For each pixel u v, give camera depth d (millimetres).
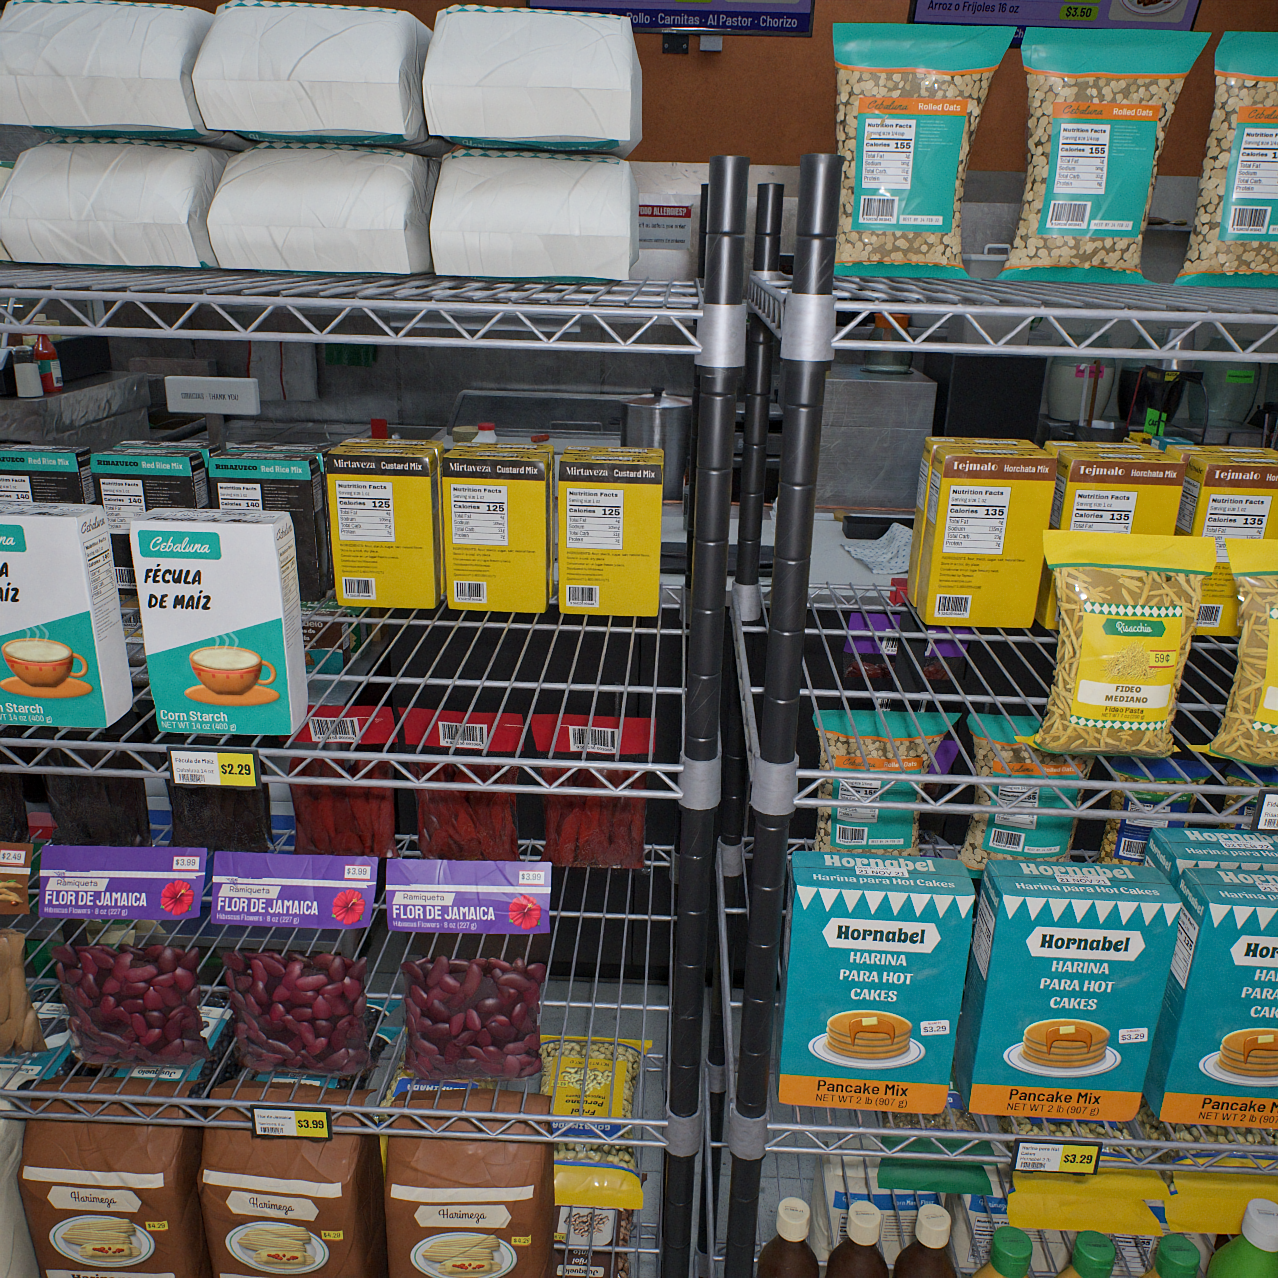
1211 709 909
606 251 892
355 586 1141
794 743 792
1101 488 1029
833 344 686
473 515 1112
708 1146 1290
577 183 892
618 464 1090
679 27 3557
